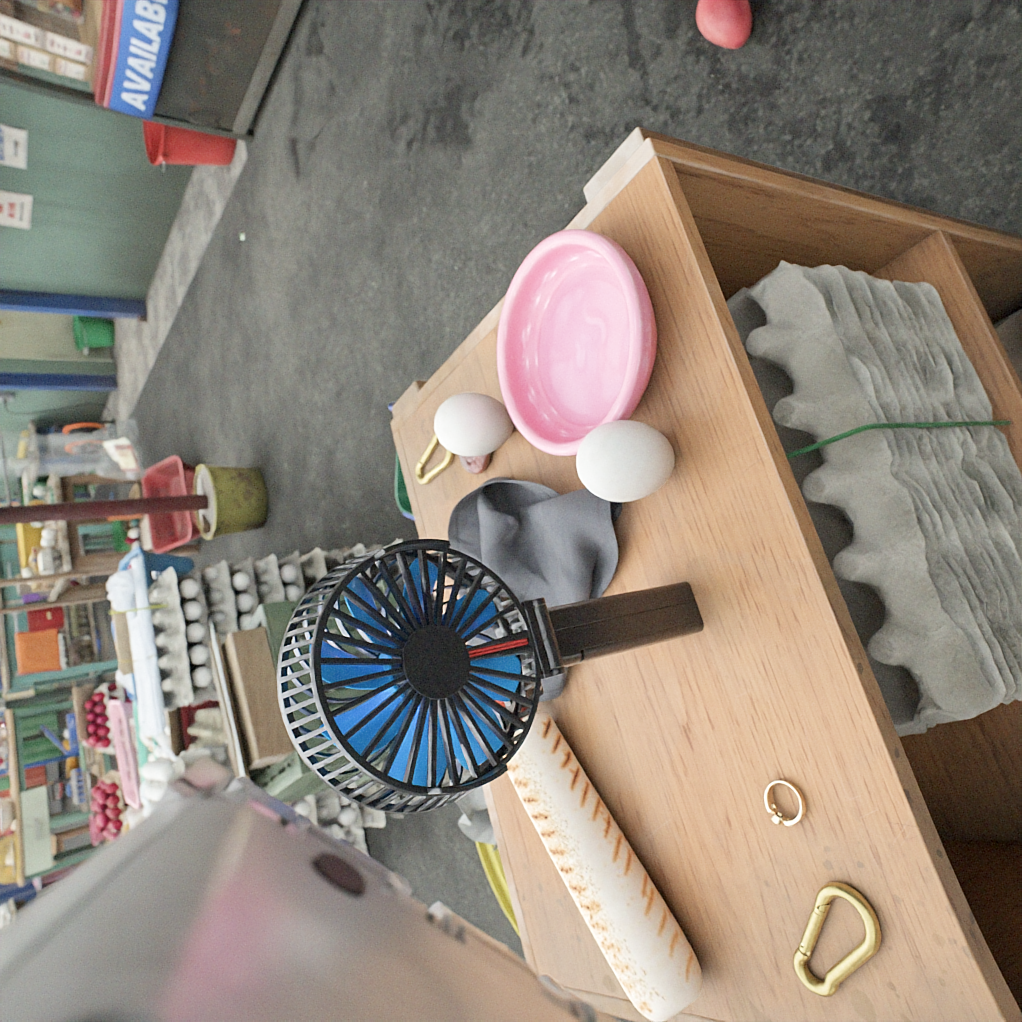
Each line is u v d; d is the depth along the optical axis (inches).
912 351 20.30
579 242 16.25
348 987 2.18
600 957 19.46
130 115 95.40
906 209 22.53
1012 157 32.50
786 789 14.58
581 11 51.97
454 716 11.93
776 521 14.26
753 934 15.50
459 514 21.37
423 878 80.95
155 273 153.47
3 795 231.58
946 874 12.56
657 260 16.08
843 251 22.46
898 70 35.85
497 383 21.04
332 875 2.86
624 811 18.29
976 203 33.60
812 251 21.93
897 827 12.89
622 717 18.07
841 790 13.66
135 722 111.31
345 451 88.51
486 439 19.45
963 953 12.28
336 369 88.57
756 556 14.67
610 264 15.56
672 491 16.23
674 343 15.88
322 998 2.05
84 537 188.20
